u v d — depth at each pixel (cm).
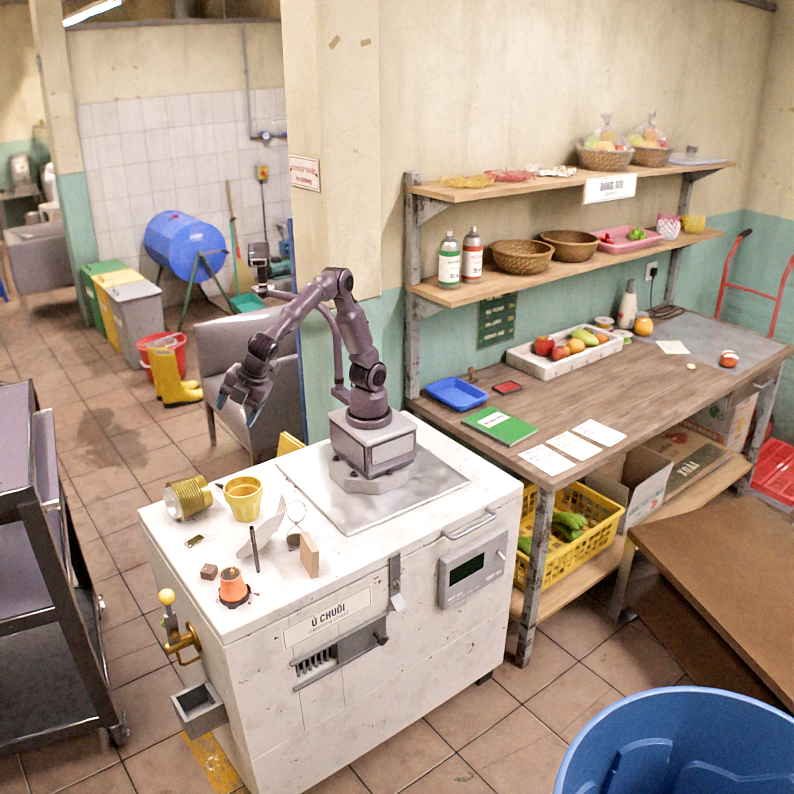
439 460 199.1
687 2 254.7
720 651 216.2
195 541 166.5
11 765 192.1
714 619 194.0
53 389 433.0
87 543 293.4
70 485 333.9
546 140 234.8
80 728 188.3
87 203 493.9
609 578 273.9
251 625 144.5
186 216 510.1
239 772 183.8
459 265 231.9
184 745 204.0
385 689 187.3
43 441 187.5
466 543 183.0
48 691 197.7
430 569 177.7
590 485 269.1
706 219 325.8
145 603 261.1
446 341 242.3
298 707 165.9
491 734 209.3
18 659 208.4
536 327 271.6
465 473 194.8
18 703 192.6
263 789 170.7
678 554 220.5
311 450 204.3
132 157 505.4
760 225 344.3
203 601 148.6
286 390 300.8
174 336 448.3
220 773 195.5
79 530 301.5
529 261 222.0
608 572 246.4
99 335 517.1
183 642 163.1
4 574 178.6
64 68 444.4
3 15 727.4
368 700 184.2
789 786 123.5
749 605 197.7
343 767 198.8
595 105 243.7
